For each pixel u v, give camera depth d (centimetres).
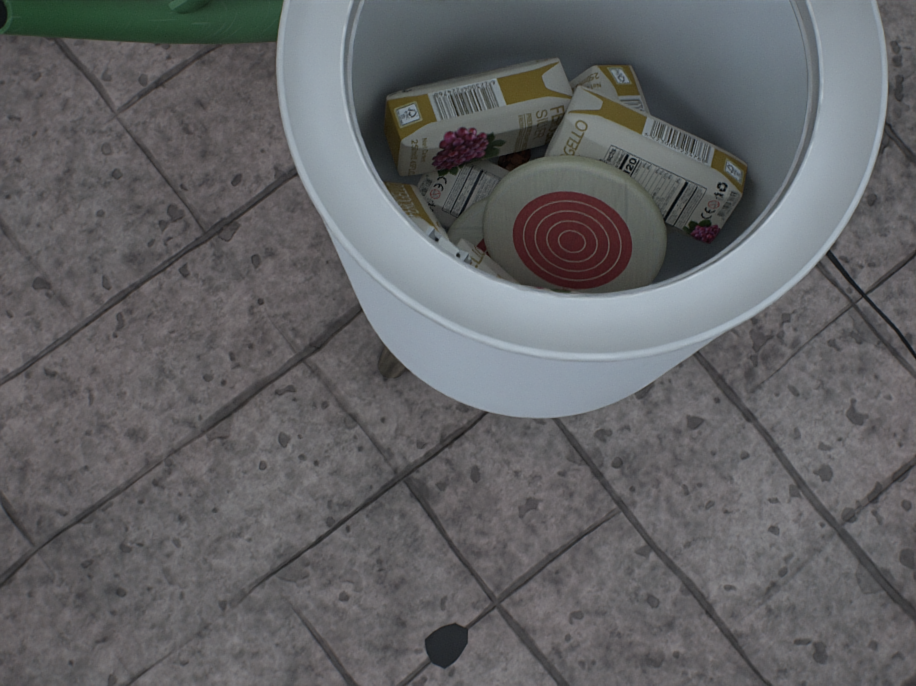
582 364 51.3
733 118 72.0
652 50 74.8
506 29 76.3
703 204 69.4
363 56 67.1
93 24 69.6
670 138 69.6
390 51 70.4
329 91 51.4
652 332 49.8
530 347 49.2
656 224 69.9
